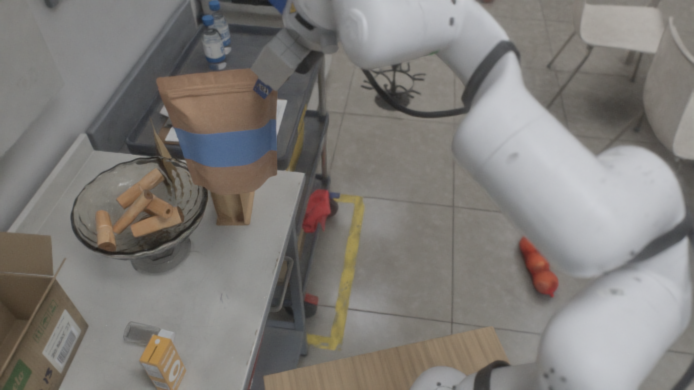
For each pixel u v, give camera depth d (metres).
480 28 0.522
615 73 3.179
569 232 0.402
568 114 2.907
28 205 1.152
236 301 1.055
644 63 3.254
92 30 1.346
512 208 0.435
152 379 0.894
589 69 3.205
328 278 2.164
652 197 0.418
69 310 0.944
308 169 1.855
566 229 0.403
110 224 1.008
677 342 1.982
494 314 2.056
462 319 2.040
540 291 2.070
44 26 1.170
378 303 2.086
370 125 2.830
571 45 3.389
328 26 0.568
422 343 1.055
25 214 1.134
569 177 0.407
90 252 1.135
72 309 0.953
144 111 1.485
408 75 2.939
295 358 1.725
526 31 3.502
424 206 2.437
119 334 1.004
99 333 1.006
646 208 0.410
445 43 0.538
